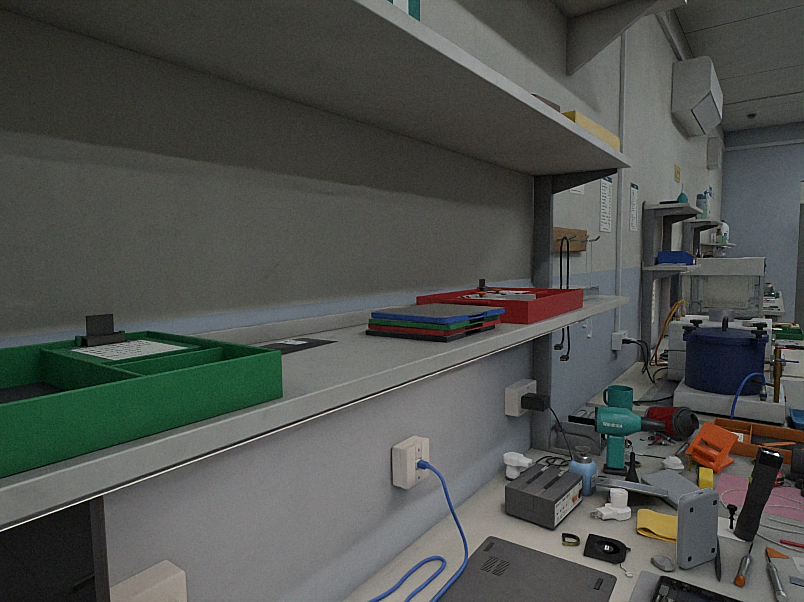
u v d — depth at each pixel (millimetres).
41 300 452
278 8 420
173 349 418
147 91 521
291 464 700
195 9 420
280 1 409
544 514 983
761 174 5848
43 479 246
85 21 438
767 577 829
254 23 447
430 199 956
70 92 464
